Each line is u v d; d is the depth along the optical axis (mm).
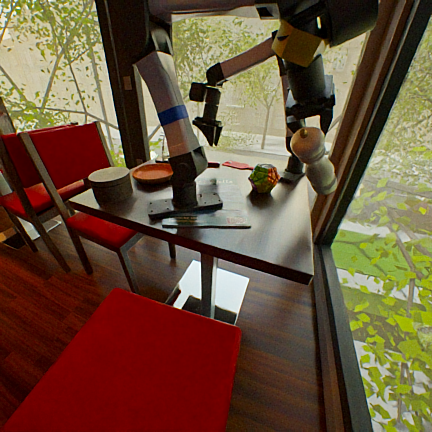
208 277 960
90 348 435
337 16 216
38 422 320
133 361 415
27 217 987
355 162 958
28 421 320
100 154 1057
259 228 443
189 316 517
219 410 349
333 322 831
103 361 412
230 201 539
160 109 377
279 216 486
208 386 382
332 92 316
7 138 749
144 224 450
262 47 547
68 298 1042
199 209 494
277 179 570
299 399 688
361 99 941
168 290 1119
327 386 689
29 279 1137
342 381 642
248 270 1257
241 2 243
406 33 653
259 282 1175
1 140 734
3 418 609
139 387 374
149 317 510
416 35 644
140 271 1233
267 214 494
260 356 823
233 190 598
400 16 667
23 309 968
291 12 237
